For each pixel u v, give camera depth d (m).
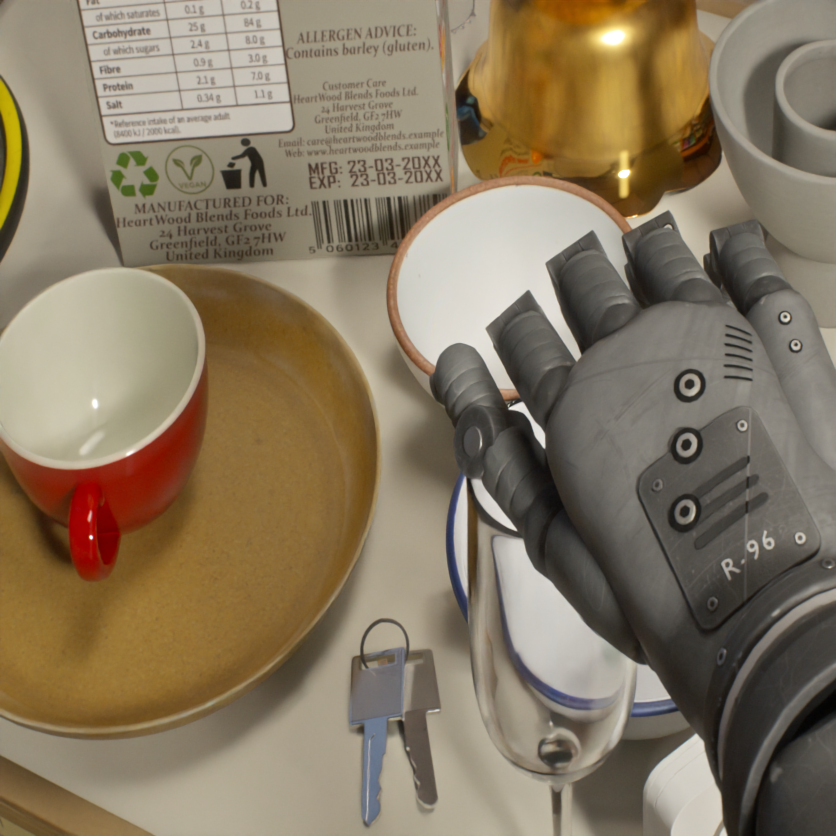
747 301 0.492
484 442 0.521
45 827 0.808
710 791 0.682
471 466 0.525
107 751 0.821
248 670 0.833
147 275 0.884
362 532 0.848
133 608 0.859
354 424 0.902
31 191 1.052
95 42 0.917
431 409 0.924
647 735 0.764
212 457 0.910
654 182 0.996
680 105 0.999
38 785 0.813
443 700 0.821
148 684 0.833
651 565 0.455
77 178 1.055
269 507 0.888
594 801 0.784
